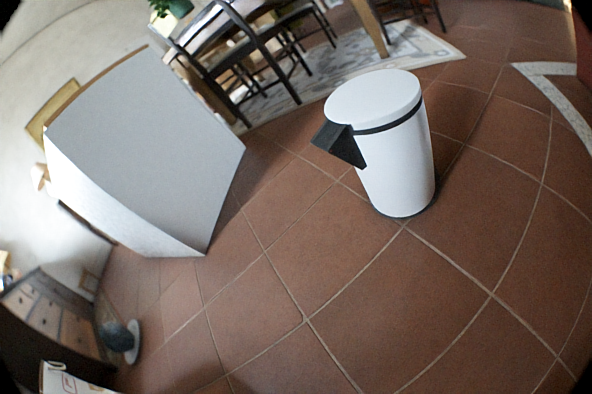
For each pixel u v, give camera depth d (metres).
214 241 0.782
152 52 0.650
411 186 0.353
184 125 0.792
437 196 0.414
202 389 0.404
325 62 1.340
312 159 0.742
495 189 0.330
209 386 0.404
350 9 3.239
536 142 0.284
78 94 0.373
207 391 0.395
